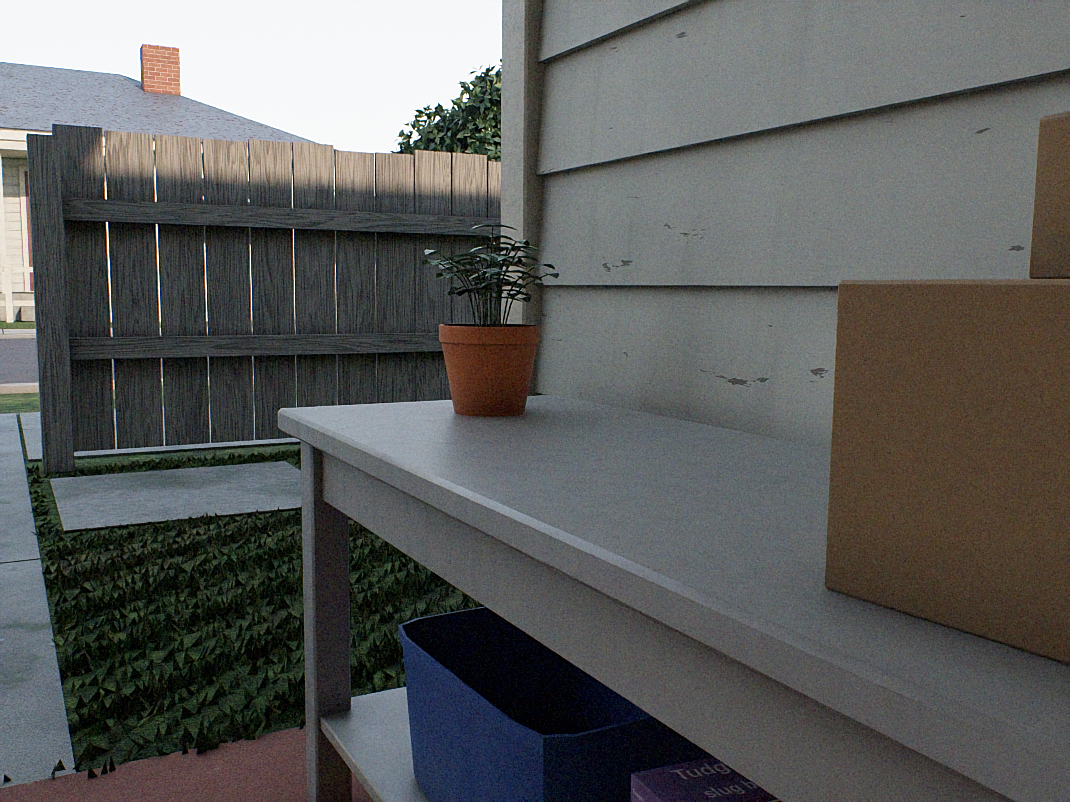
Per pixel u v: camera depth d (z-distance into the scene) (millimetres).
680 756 779
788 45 926
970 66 751
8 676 1498
